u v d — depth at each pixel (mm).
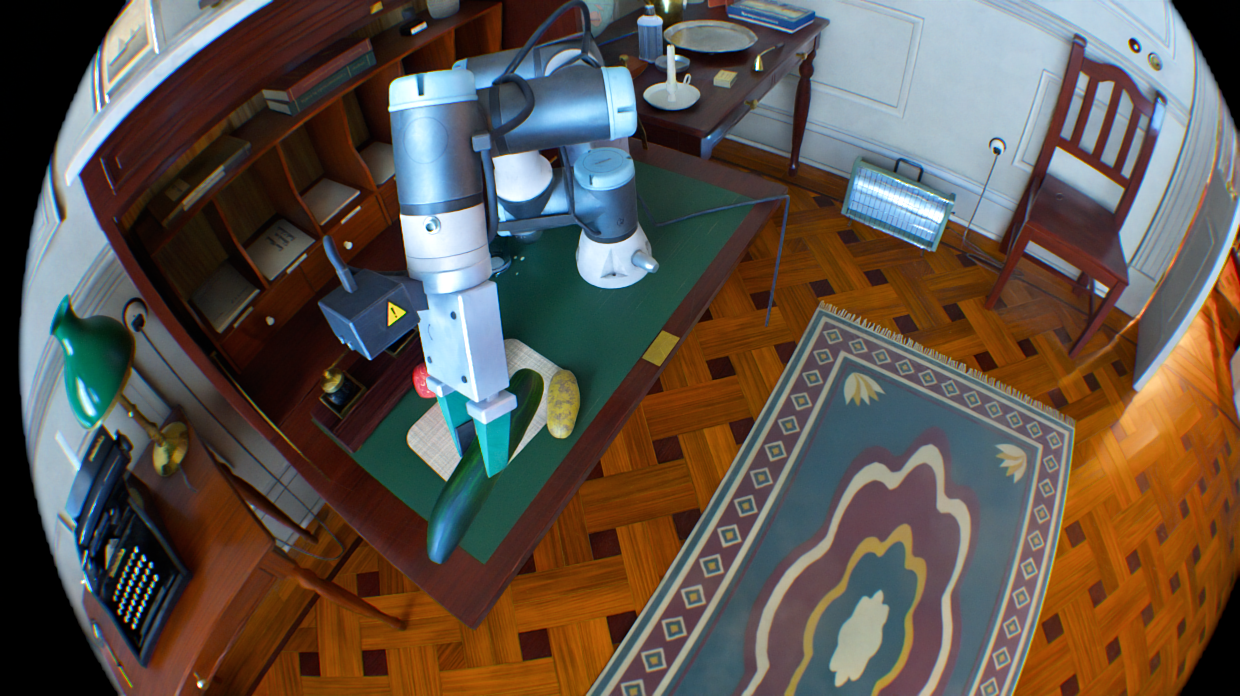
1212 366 1594
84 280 594
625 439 1600
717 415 1635
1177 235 1406
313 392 815
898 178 1869
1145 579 1135
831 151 2279
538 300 909
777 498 1462
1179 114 1064
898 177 1873
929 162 2046
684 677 1190
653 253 964
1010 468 1453
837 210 2181
